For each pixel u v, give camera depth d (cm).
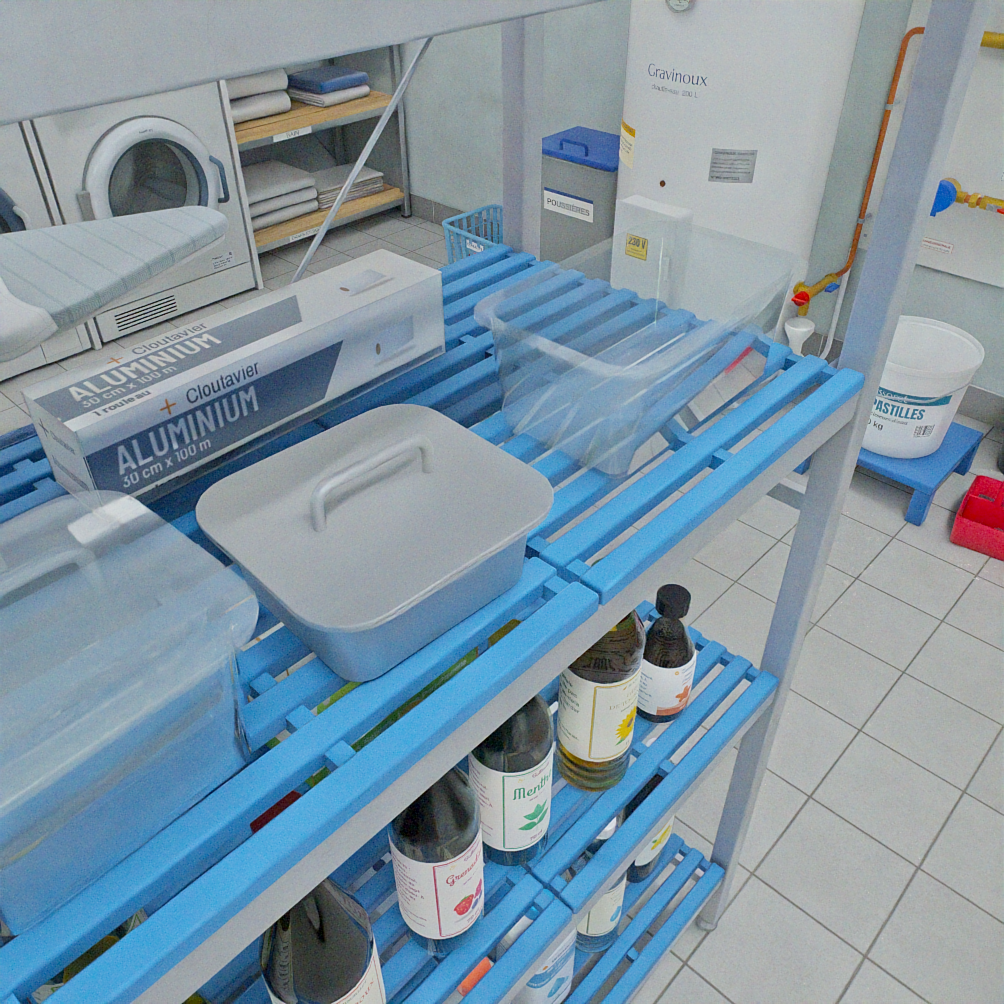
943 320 251.6
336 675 50.5
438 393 74.6
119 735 47.1
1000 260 232.4
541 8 31.4
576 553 58.6
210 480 65.0
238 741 46.8
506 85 90.3
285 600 45.4
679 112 213.4
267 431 68.1
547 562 58.4
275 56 24.8
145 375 61.6
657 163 224.0
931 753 166.9
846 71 213.1
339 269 75.7
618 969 136.0
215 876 40.8
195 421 62.7
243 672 50.5
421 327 76.3
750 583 203.7
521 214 97.1
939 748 167.8
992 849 151.5
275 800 45.2
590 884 82.2
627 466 66.4
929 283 249.5
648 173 227.7
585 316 85.8
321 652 49.8
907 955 137.5
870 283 73.5
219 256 311.5
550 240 295.3
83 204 267.1
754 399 73.6
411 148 370.9
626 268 238.1
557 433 70.1
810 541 90.2
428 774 49.4
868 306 74.5
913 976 135.1
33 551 60.1
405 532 49.7
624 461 66.7
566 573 58.2
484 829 80.2
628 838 85.8
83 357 289.1
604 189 270.0
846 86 218.0
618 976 135.2
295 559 47.9
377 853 84.9
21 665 51.2
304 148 388.1
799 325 250.1
